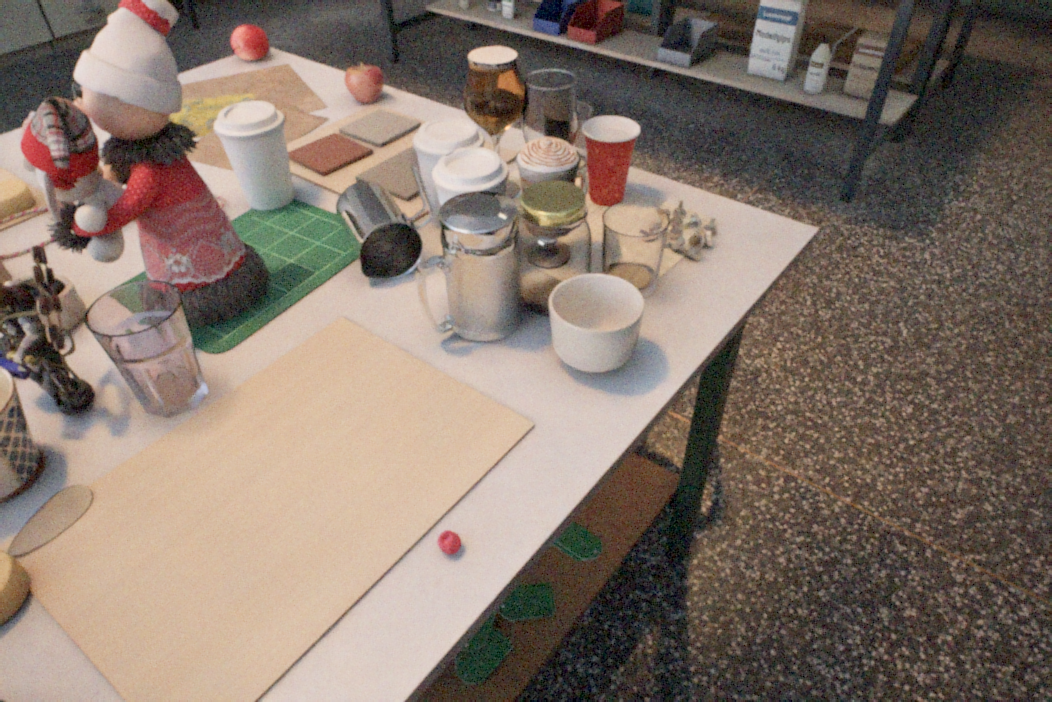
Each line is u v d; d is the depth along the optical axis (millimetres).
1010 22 3964
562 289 781
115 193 755
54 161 655
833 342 1997
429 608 584
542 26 3334
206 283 837
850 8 4184
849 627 1380
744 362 1941
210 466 692
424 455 698
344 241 985
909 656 1337
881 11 4135
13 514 658
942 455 1692
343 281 921
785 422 1777
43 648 563
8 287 664
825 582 1452
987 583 1445
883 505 1589
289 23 4118
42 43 3746
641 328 843
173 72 736
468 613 580
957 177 2680
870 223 2451
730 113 3128
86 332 851
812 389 1861
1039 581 1447
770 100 3225
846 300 2137
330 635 568
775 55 2834
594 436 719
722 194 2610
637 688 1300
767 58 2859
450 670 1112
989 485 1626
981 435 1737
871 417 1785
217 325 854
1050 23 3943
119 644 560
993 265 2259
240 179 1021
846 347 1981
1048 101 3177
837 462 1681
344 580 599
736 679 1309
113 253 750
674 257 948
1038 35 3804
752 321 2070
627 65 3564
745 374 1906
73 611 581
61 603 587
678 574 1469
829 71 3471
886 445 1717
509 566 611
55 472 694
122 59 695
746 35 3258
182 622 573
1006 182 2647
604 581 1221
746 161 2797
